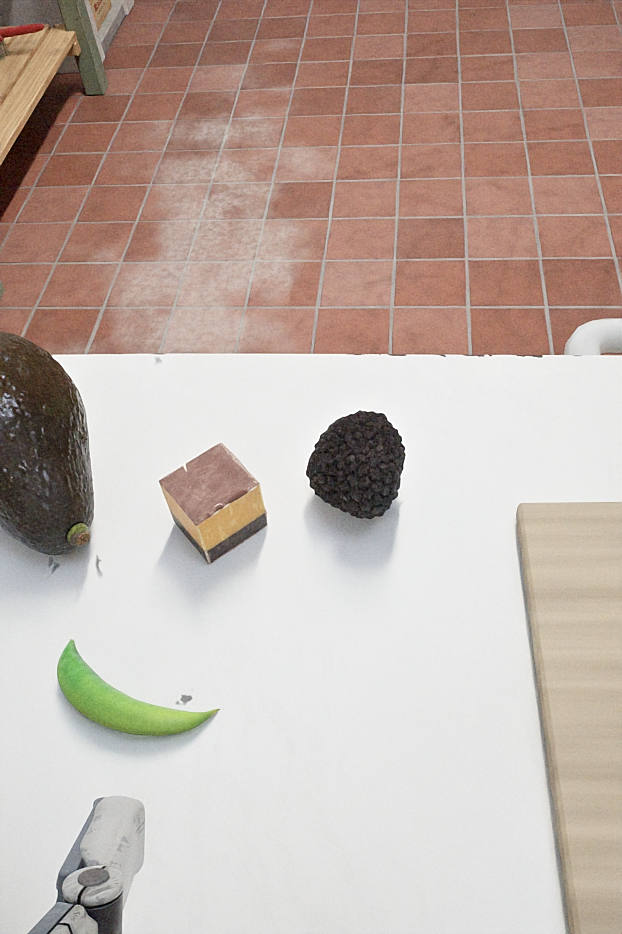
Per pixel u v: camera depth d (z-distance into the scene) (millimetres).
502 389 392
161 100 2393
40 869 273
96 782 289
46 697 311
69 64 2526
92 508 344
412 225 1910
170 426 395
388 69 2398
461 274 1784
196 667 314
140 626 327
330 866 266
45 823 282
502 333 1656
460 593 325
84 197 2102
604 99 2193
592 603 304
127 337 1744
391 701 299
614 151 2034
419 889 259
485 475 360
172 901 263
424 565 334
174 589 337
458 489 357
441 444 373
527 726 289
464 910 255
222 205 2027
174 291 1829
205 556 339
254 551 345
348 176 2061
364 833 271
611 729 274
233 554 345
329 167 2095
